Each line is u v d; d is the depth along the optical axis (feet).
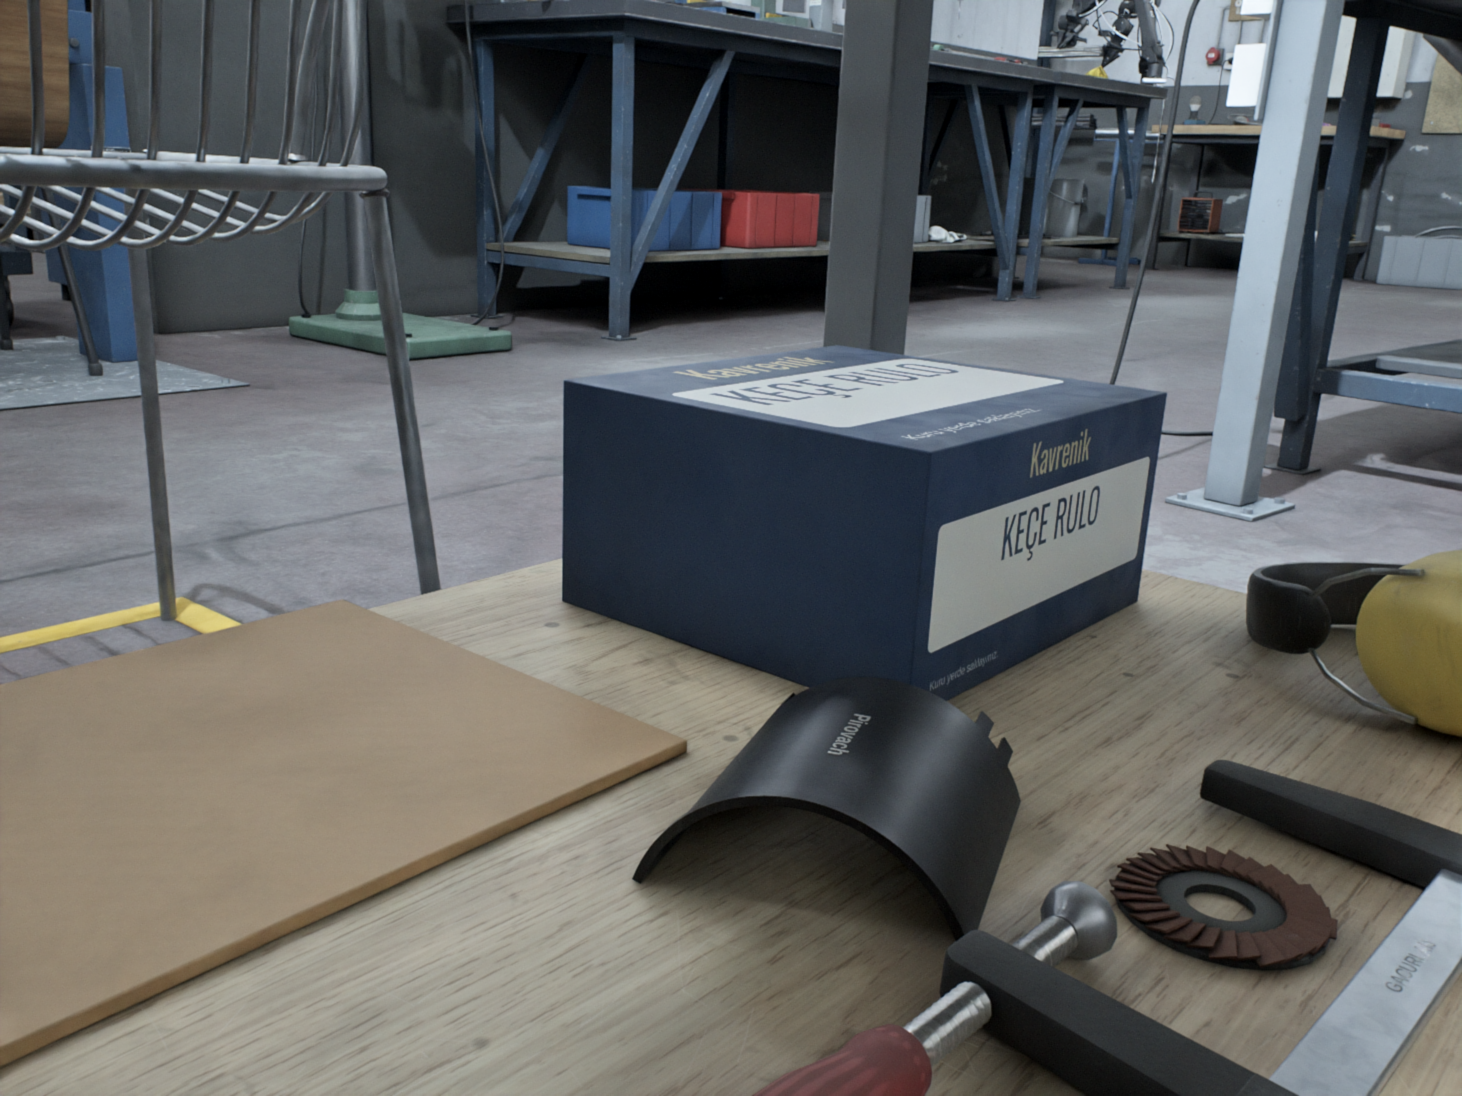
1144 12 17.786
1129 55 25.415
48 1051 1.126
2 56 7.713
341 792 1.547
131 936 1.256
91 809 1.488
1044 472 2.019
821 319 14.044
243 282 11.219
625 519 2.152
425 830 1.469
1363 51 6.875
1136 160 19.044
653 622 2.155
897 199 2.925
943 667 1.904
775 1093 0.978
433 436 7.430
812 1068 1.011
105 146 8.876
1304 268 6.893
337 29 2.856
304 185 2.805
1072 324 14.563
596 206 12.557
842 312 3.012
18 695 1.779
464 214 12.809
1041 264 24.311
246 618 4.462
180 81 10.470
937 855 1.343
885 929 1.350
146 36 10.206
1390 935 1.316
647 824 1.540
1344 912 1.426
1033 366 11.220
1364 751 1.834
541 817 1.542
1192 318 15.702
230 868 1.378
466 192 12.773
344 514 5.773
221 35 10.641
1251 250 6.248
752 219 13.498
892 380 2.329
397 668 1.922
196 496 5.956
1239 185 24.548
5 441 6.834
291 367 9.496
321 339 10.712
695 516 2.048
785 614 1.965
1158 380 10.715
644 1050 1.152
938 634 1.870
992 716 1.891
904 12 2.794
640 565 2.150
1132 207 19.212
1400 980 1.243
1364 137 6.997
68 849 1.404
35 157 2.377
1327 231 7.141
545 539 5.531
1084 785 1.690
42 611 4.449
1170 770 1.745
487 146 12.426
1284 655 2.193
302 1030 1.161
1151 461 2.338
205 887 1.341
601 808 1.573
